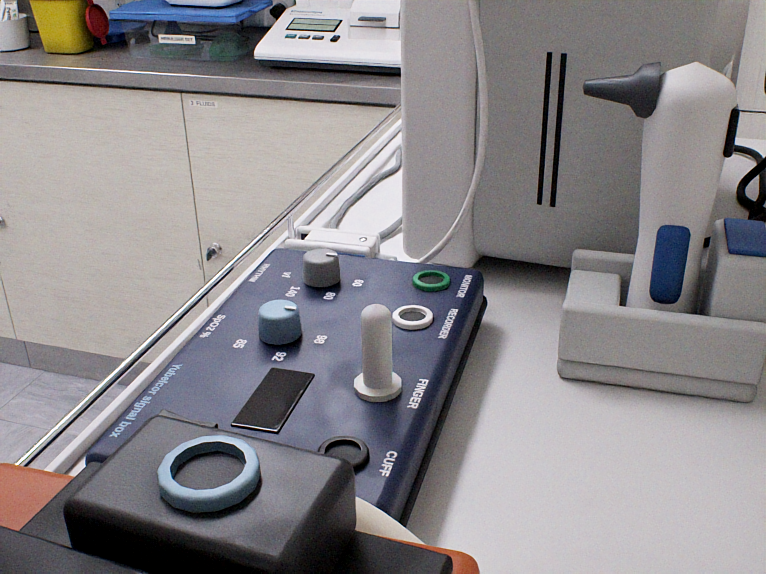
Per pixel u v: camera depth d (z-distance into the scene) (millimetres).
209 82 1969
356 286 479
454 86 501
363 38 1961
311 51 1951
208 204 2140
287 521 192
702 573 337
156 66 2057
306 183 2027
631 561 343
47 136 2201
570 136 490
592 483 385
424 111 517
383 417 372
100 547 199
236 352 421
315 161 1993
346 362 411
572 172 500
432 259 561
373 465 344
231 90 1961
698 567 340
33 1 2135
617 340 437
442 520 366
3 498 244
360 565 212
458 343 434
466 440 414
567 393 447
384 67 1916
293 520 192
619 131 486
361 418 371
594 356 445
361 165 746
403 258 591
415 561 212
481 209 532
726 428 418
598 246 521
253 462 204
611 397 443
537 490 382
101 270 2348
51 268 2403
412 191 544
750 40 1286
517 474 392
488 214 532
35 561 193
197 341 430
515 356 479
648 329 429
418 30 496
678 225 421
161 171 2140
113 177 2194
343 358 414
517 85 489
